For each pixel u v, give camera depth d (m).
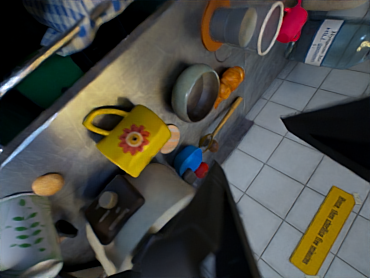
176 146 0.475
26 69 0.218
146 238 0.264
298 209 0.564
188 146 0.494
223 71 0.461
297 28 0.529
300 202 0.571
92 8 0.239
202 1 0.299
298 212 0.560
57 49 0.231
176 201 0.303
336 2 0.520
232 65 0.480
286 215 0.566
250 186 0.644
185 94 0.321
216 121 0.585
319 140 0.075
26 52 0.745
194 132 0.511
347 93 0.695
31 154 0.222
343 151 0.067
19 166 0.219
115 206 0.289
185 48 0.324
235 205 0.090
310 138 0.080
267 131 0.726
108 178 0.345
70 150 0.258
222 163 0.708
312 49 0.660
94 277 0.417
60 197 0.285
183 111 0.343
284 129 0.707
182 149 0.508
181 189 0.336
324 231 0.516
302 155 0.638
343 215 0.520
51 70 0.640
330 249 0.494
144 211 0.286
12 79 0.213
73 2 0.249
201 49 0.357
